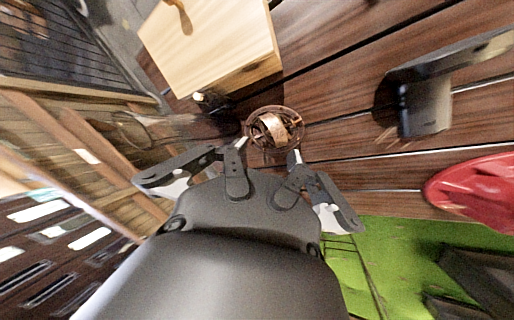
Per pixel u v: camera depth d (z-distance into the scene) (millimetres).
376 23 149
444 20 133
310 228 55
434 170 212
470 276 914
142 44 997
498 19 123
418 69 124
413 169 222
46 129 712
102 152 800
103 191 857
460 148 187
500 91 145
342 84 191
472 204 190
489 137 169
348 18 154
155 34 184
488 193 171
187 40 173
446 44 140
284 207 53
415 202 255
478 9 123
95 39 1011
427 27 139
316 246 51
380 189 271
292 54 192
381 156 230
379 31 151
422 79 128
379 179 254
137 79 1224
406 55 154
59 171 731
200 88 209
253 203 59
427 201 245
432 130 173
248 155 343
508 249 904
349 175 272
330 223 66
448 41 139
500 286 780
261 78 222
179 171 64
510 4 117
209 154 95
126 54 1103
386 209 287
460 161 193
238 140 126
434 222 983
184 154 77
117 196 866
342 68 181
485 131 167
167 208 1171
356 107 201
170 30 174
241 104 266
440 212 248
